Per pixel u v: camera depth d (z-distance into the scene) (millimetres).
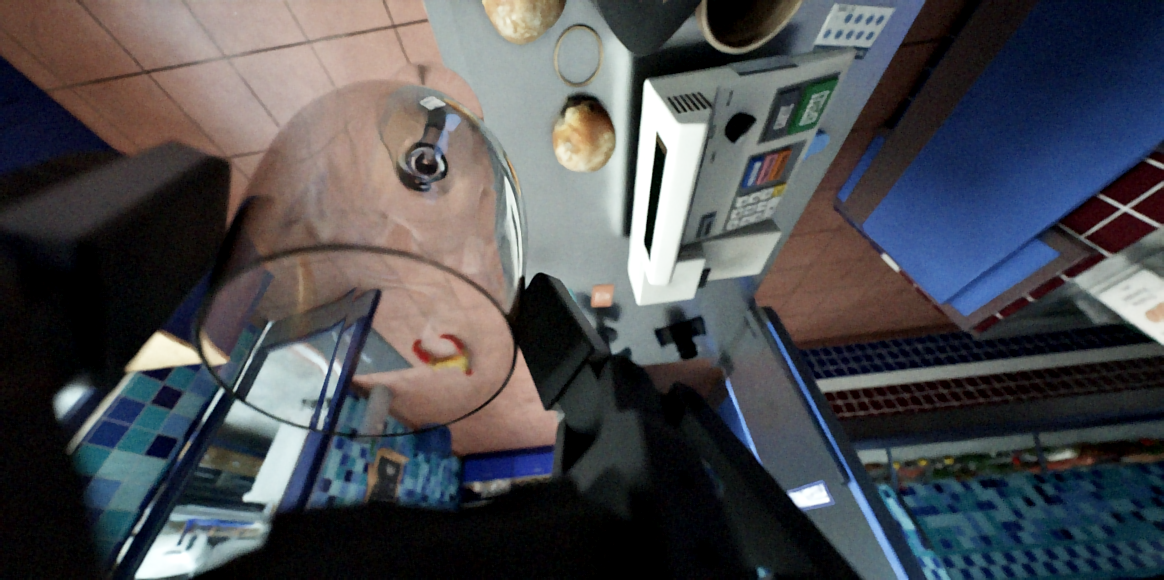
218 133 1264
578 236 683
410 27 1054
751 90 387
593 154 482
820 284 2287
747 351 1023
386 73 1147
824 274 2202
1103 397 2354
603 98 479
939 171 1193
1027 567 3472
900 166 1325
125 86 1127
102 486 1385
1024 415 2347
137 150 1293
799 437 807
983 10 1020
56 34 1011
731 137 414
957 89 1110
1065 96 881
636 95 478
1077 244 914
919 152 1249
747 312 937
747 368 1034
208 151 1314
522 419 4088
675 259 475
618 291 837
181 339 1405
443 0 384
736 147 444
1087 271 931
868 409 2510
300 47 1075
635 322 957
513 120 494
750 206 532
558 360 81
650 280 521
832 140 554
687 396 76
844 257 2079
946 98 1143
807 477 791
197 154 53
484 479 4898
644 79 463
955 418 2389
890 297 2475
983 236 1091
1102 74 818
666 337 1029
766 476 66
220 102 1183
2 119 1024
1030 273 1015
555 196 604
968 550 3607
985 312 1136
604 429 56
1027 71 945
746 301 910
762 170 481
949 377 2579
